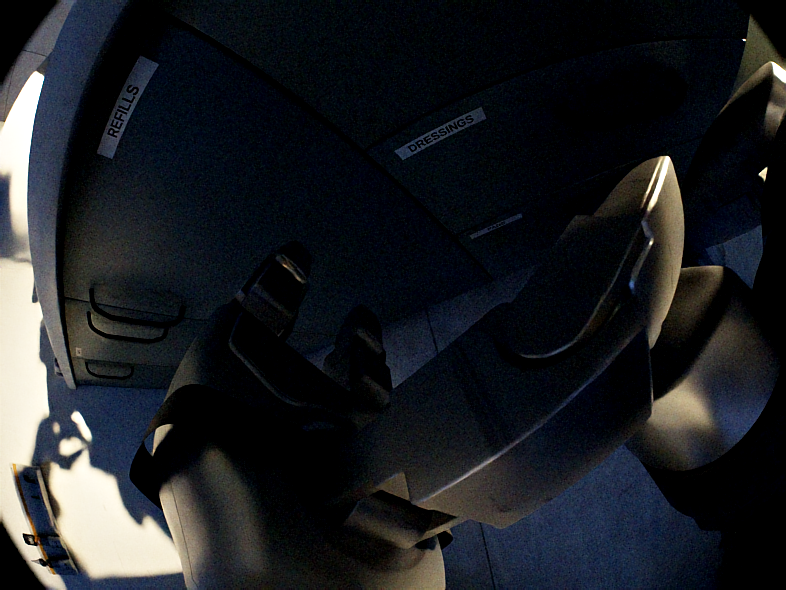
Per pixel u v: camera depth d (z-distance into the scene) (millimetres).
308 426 57
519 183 306
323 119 181
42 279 137
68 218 129
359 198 275
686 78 125
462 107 191
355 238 344
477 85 171
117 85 76
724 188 126
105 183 131
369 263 416
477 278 601
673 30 78
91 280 216
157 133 126
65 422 475
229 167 186
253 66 123
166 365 635
